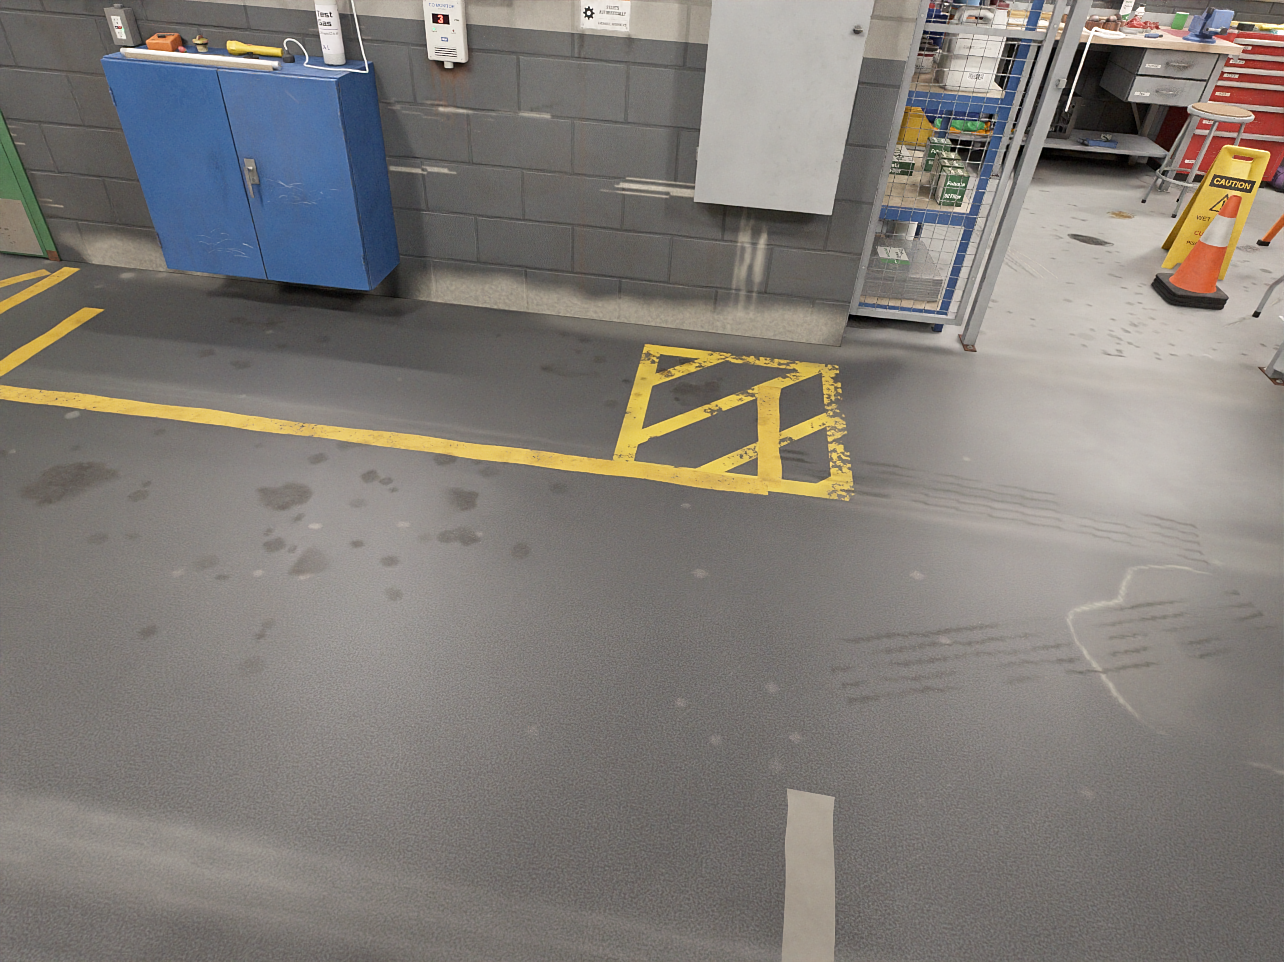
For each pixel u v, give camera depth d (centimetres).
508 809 167.0
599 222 322.3
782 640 208.0
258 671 191.3
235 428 269.8
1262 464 286.3
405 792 168.7
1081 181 559.3
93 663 190.6
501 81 295.4
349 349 316.4
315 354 311.9
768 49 264.2
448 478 254.4
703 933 149.6
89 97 319.7
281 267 317.9
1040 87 578.4
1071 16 272.4
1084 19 272.1
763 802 171.4
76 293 341.9
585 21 279.7
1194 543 248.8
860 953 148.3
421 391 294.7
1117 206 518.2
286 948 143.7
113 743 174.1
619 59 285.6
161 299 341.8
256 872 154.0
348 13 288.5
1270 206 536.4
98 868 153.0
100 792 165.1
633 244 325.9
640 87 290.2
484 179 318.1
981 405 308.5
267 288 355.7
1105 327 370.8
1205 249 385.7
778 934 150.1
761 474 265.1
